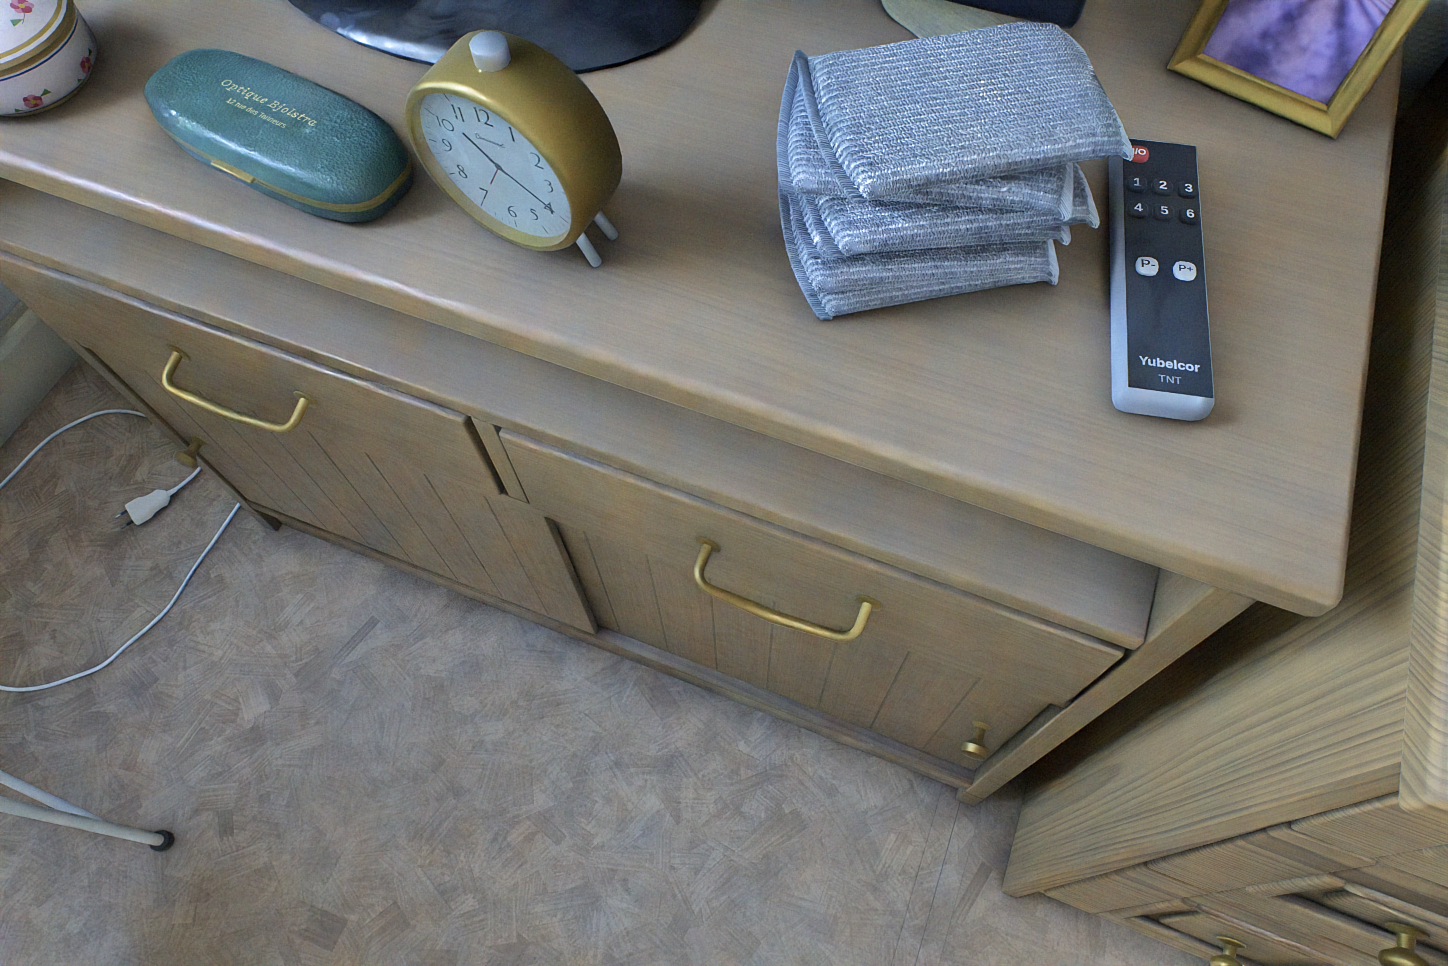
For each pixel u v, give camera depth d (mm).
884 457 443
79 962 991
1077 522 427
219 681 1127
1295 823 505
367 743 1092
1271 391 452
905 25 571
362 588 1180
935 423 445
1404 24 473
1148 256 466
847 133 393
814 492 605
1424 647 382
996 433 442
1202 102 541
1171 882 701
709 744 1089
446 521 899
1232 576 416
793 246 460
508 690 1119
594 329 471
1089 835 779
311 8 574
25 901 1018
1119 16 575
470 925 1004
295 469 944
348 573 1189
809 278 452
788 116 430
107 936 1002
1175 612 523
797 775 1072
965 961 985
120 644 1149
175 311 695
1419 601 397
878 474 610
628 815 1054
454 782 1071
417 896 1017
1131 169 493
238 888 1022
